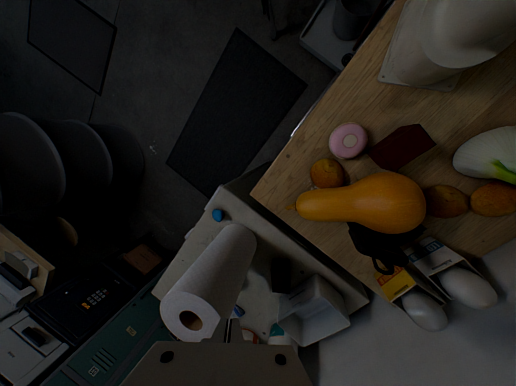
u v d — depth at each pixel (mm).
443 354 298
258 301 524
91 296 1096
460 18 187
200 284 263
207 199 1463
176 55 1203
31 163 863
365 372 375
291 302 439
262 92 1138
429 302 287
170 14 1141
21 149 838
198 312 253
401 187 245
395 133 298
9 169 797
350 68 304
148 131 1415
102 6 1227
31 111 1643
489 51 208
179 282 274
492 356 257
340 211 294
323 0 901
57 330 919
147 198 1609
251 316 547
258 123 1196
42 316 925
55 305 983
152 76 1282
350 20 768
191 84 1233
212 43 1131
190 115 1293
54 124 1026
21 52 1488
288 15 1001
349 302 453
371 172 341
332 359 455
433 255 315
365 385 361
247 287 519
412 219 238
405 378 318
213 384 67
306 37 980
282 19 1012
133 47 1256
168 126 1362
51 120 1050
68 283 1083
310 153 357
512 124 276
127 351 962
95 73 1376
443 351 301
